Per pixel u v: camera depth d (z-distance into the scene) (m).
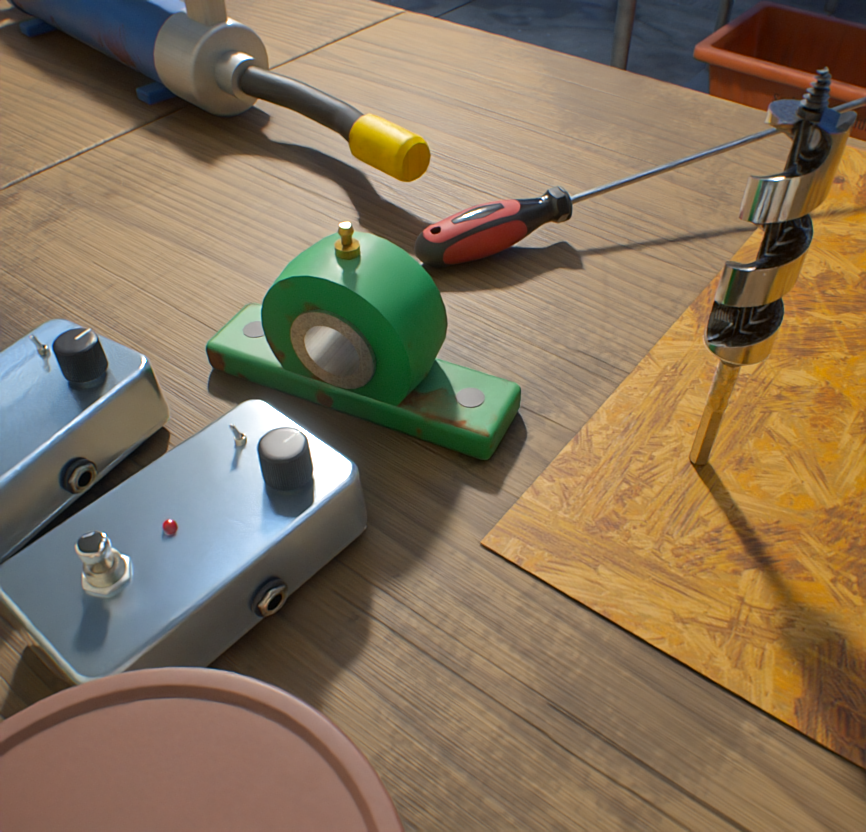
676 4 3.314
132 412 0.321
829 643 0.276
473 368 0.376
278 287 0.318
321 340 0.341
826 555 0.302
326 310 0.315
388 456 0.337
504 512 0.317
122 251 0.441
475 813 0.237
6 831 0.163
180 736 0.179
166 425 0.348
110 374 0.316
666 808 0.238
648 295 0.417
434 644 0.276
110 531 0.263
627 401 0.360
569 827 0.234
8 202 0.477
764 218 0.244
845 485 0.326
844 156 0.527
